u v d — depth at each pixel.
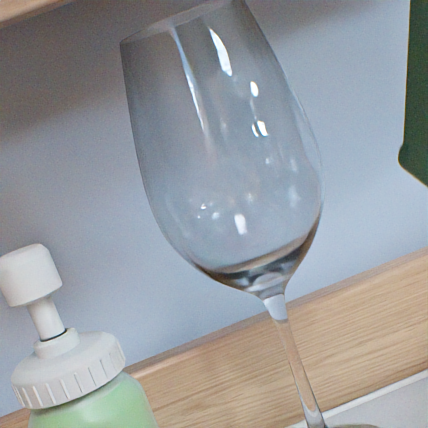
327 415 0.458
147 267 0.525
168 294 0.532
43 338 0.362
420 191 0.542
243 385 0.450
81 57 0.483
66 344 0.359
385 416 0.433
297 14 0.497
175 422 0.449
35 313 0.357
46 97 0.486
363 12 0.503
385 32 0.509
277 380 0.452
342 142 0.524
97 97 0.491
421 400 0.436
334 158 0.526
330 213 0.536
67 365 0.347
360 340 0.454
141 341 0.538
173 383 0.442
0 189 0.496
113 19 0.480
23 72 0.480
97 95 0.491
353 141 0.525
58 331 0.362
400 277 0.448
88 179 0.503
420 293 0.452
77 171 0.501
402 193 0.540
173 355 0.442
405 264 0.448
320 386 0.458
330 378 0.457
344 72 0.512
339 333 0.451
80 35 0.480
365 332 0.453
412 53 0.066
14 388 0.360
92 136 0.497
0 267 0.346
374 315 0.451
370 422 0.433
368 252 0.548
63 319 0.525
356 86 0.515
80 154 0.498
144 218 0.516
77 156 0.498
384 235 0.546
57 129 0.492
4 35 0.473
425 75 0.065
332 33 0.504
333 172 0.528
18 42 0.475
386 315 0.453
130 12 0.481
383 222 0.544
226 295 0.539
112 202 0.510
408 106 0.071
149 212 0.515
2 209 0.500
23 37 0.475
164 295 0.532
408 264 0.448
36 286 0.347
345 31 0.505
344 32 0.505
